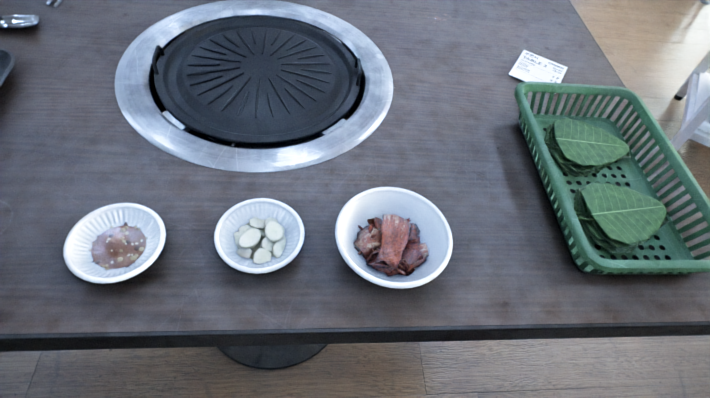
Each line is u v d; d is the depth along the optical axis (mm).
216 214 515
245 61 675
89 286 446
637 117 654
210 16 748
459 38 802
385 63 726
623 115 680
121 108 596
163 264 470
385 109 659
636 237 533
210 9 757
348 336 459
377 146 613
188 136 579
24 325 416
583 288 516
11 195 497
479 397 1145
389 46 761
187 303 448
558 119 688
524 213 574
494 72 752
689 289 534
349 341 469
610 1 2578
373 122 638
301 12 786
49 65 630
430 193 574
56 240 471
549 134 646
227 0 782
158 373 1085
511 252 534
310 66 693
